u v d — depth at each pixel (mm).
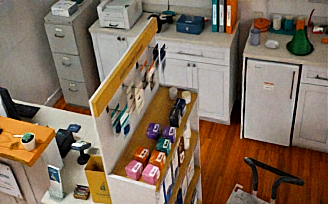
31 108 3224
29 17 3994
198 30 3525
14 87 3907
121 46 3882
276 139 3587
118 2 3907
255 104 3473
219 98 3736
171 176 2282
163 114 2366
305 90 3183
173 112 2234
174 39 3558
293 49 3129
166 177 2143
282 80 3231
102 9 3806
